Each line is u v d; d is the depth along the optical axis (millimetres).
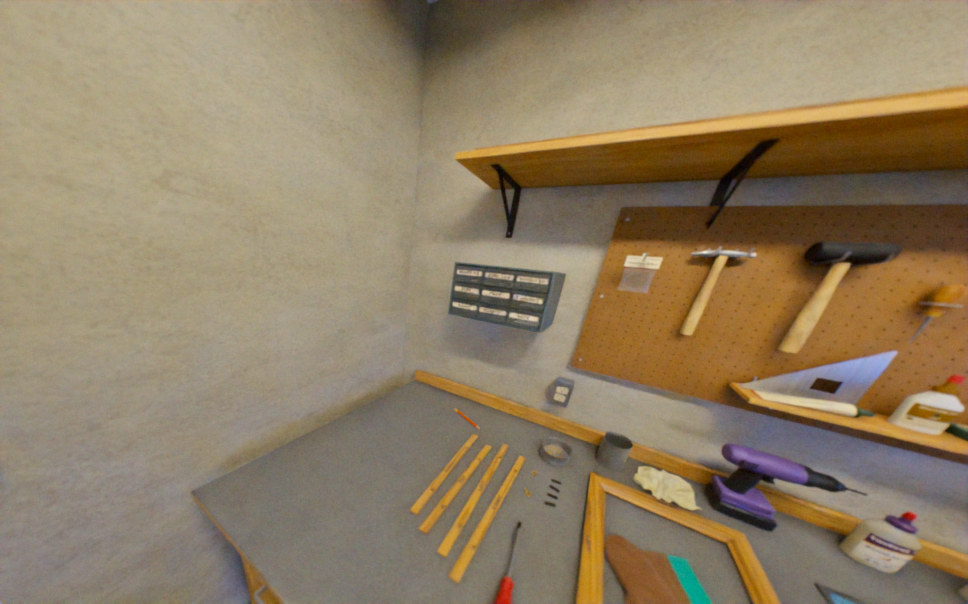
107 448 467
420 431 763
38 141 336
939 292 431
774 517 594
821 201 499
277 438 744
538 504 563
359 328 885
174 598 634
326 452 645
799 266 515
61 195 360
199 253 495
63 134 349
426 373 1065
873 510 561
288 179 584
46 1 316
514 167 606
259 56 487
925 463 512
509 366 904
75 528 462
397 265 952
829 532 570
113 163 388
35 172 340
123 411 470
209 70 440
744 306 567
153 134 411
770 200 530
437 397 968
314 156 615
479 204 822
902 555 478
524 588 410
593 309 712
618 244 650
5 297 347
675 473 699
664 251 610
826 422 547
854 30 441
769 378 553
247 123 500
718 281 577
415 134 849
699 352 623
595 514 538
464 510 526
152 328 471
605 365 731
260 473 566
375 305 917
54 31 325
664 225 599
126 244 419
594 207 677
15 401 376
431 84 807
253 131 510
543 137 696
